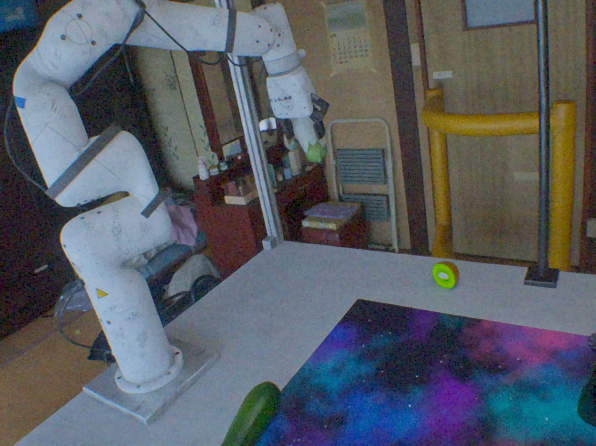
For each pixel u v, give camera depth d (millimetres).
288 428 685
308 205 3277
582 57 2085
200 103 2622
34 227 3026
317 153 1076
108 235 709
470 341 787
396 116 2719
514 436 597
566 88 2179
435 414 659
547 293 866
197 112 3579
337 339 861
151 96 3837
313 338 877
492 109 2414
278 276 1120
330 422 682
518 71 2267
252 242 2601
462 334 808
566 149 1574
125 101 3536
